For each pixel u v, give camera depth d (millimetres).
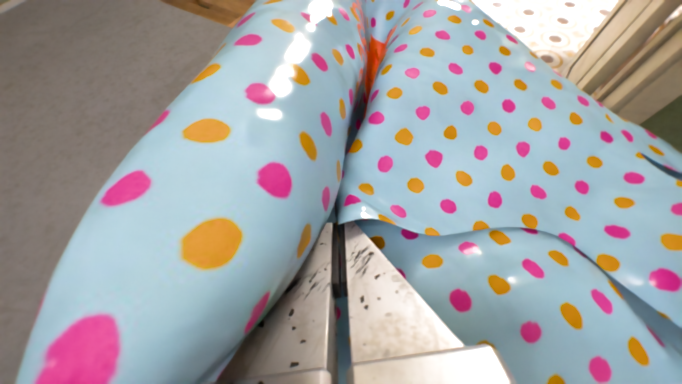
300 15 96
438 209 118
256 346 56
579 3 1681
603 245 116
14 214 190
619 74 688
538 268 104
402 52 147
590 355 88
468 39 150
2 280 167
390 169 123
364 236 90
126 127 224
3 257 175
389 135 126
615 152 138
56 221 185
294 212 53
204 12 978
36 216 188
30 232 182
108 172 203
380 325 56
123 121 228
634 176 131
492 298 95
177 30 289
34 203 193
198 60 262
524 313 92
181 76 252
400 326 56
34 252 175
